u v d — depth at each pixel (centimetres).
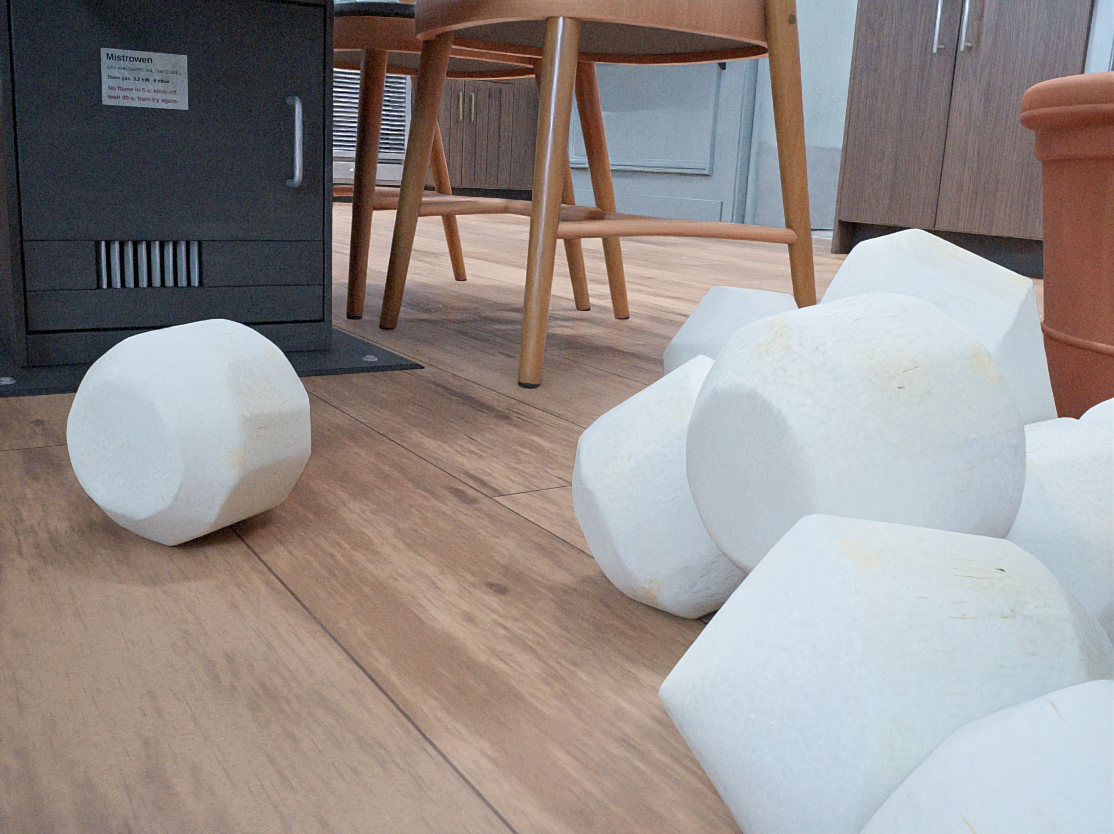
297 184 113.2
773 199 479.8
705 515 44.5
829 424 37.9
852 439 37.6
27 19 97.8
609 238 159.9
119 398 56.5
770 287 226.0
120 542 61.3
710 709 32.4
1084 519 43.7
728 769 31.8
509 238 334.9
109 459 57.5
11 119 99.1
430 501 71.8
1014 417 39.9
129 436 56.7
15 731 40.9
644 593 52.2
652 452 50.3
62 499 68.2
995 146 291.8
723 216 480.8
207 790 37.9
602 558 53.3
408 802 37.9
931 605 30.0
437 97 135.0
